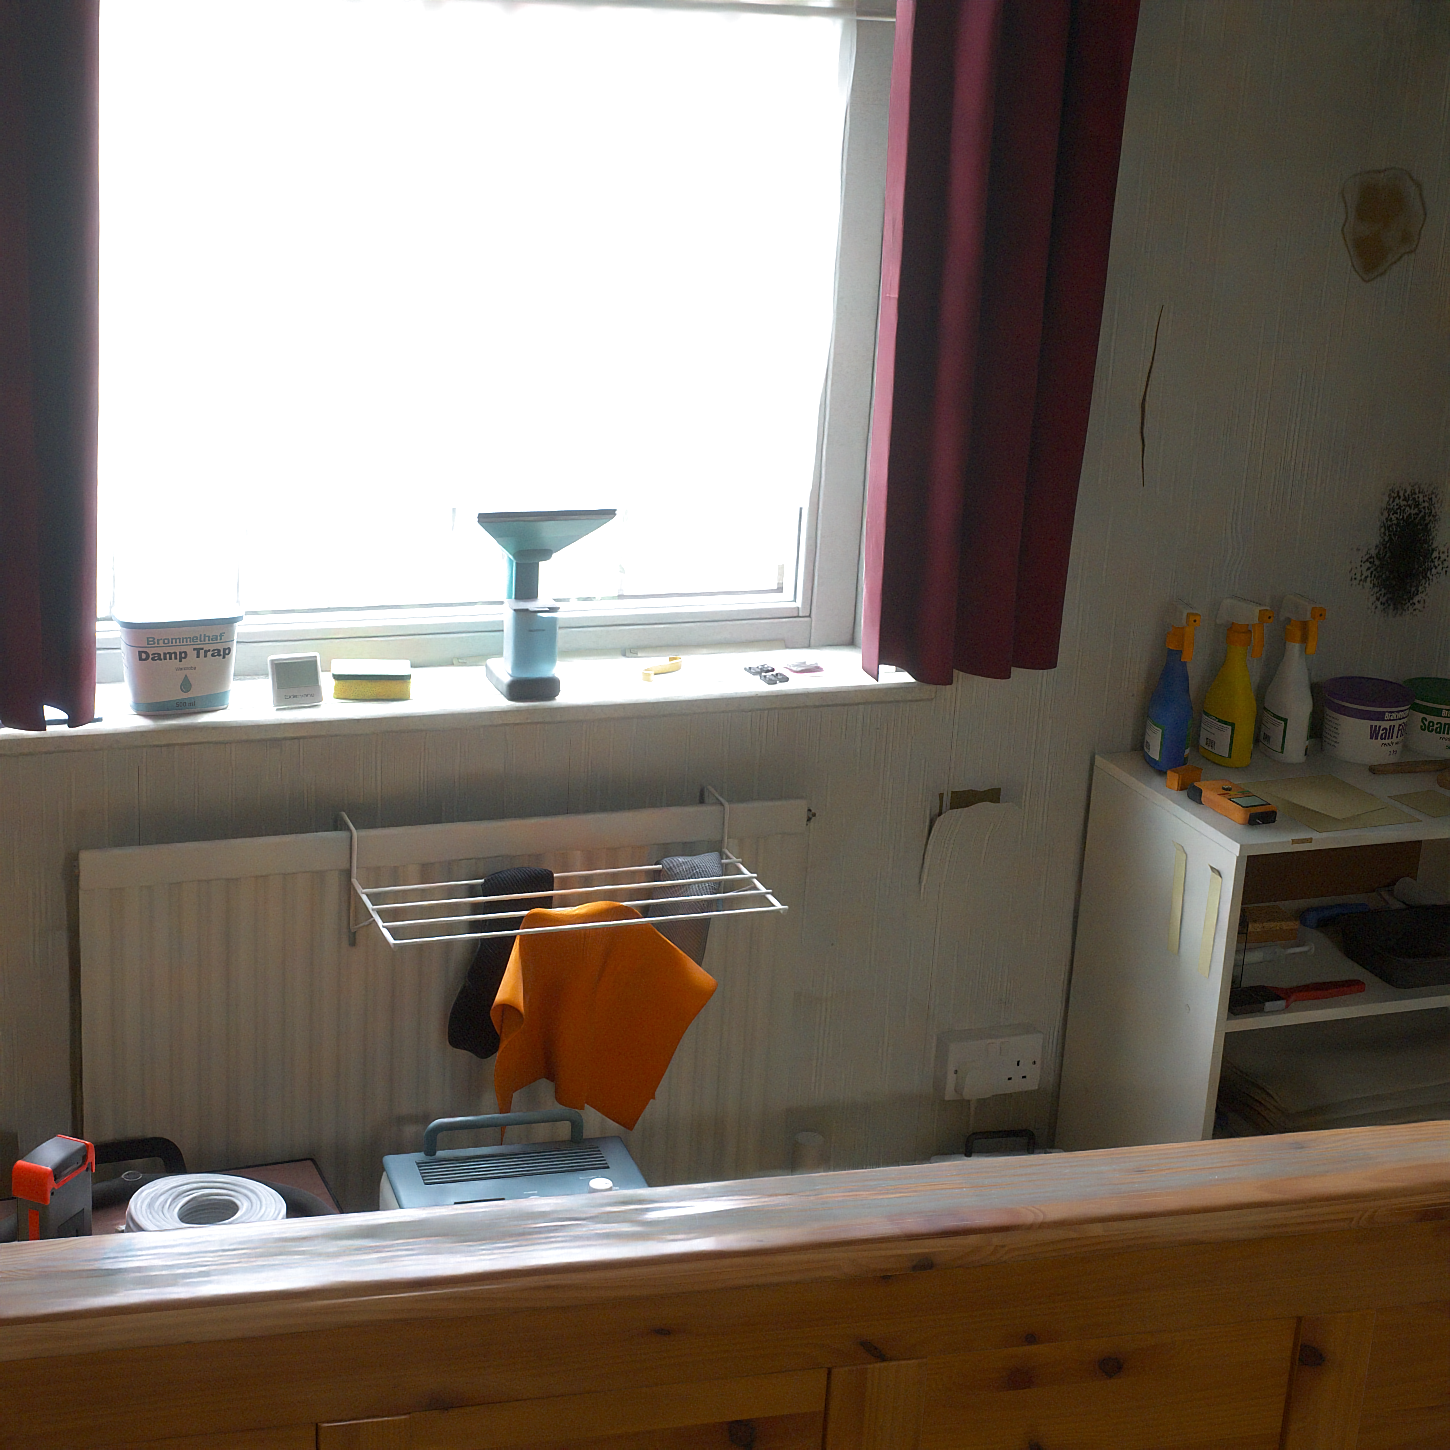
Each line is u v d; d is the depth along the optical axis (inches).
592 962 116.62
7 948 117.56
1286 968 132.99
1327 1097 132.30
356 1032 121.40
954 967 137.04
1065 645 133.51
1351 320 133.93
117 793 117.26
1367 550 138.72
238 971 118.38
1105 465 131.14
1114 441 130.90
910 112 116.98
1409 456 137.87
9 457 105.88
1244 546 135.51
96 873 114.33
